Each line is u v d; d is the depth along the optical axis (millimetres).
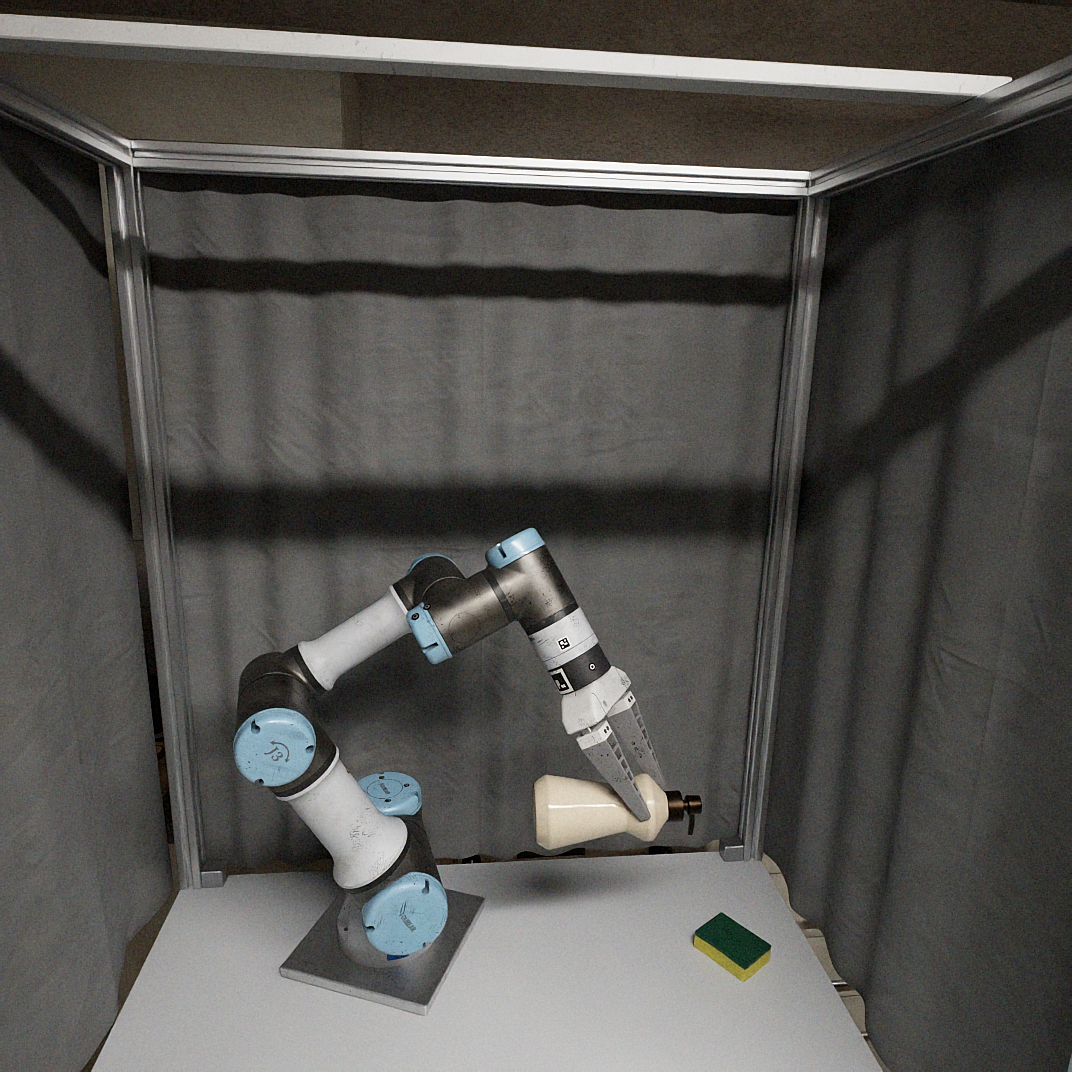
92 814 896
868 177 856
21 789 742
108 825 957
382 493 1059
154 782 1068
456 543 1083
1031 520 675
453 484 1064
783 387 1057
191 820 1098
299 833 1167
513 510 1078
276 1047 883
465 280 1001
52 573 802
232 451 1027
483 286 1010
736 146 1668
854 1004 1534
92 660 912
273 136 1264
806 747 1073
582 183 950
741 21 1611
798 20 1623
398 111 1574
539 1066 867
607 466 1089
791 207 1029
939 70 1681
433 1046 888
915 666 847
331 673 878
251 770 755
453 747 1159
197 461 1031
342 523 1061
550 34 1574
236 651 1089
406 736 1153
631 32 1591
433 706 1146
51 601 793
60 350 827
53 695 791
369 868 829
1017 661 696
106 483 923
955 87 660
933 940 806
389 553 1081
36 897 771
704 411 1083
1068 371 634
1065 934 625
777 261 1045
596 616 1143
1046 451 657
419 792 988
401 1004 932
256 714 760
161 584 1021
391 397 1030
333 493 1053
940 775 782
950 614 762
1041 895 662
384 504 1063
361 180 943
